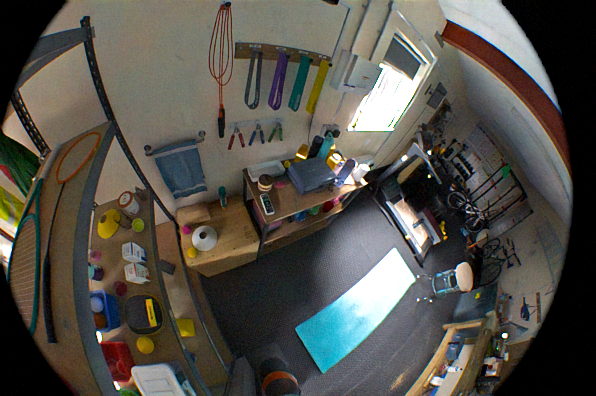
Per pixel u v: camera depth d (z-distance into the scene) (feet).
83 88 0.746
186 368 1.085
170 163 2.250
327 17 1.518
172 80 1.503
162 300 1.540
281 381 1.786
